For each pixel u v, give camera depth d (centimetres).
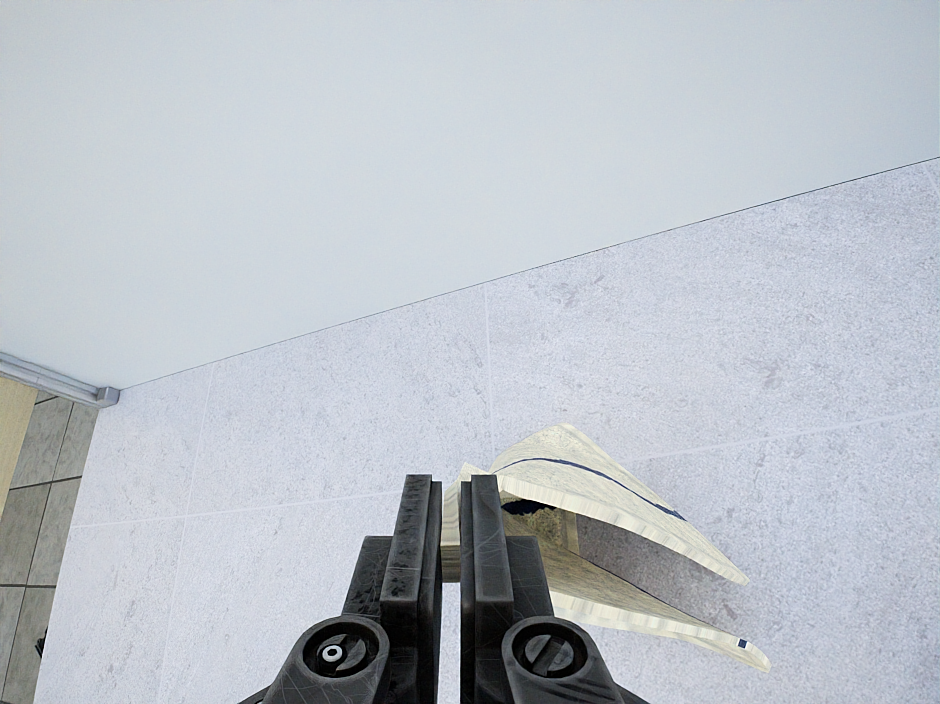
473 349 43.8
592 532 34.1
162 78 27.3
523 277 44.4
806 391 31.5
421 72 27.7
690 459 33.1
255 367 55.3
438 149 32.6
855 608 26.2
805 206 35.9
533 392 39.9
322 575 41.8
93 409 213.4
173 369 60.4
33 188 33.9
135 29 24.7
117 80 27.1
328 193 35.8
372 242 40.7
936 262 30.6
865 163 33.5
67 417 221.1
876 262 32.3
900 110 29.4
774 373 32.7
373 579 8.6
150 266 42.5
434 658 7.7
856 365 30.7
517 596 8.2
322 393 49.5
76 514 60.1
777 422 31.6
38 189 34.0
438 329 46.3
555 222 39.1
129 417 62.4
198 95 28.4
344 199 36.4
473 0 24.3
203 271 43.4
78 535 58.4
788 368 32.5
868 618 25.7
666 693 28.6
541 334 41.5
